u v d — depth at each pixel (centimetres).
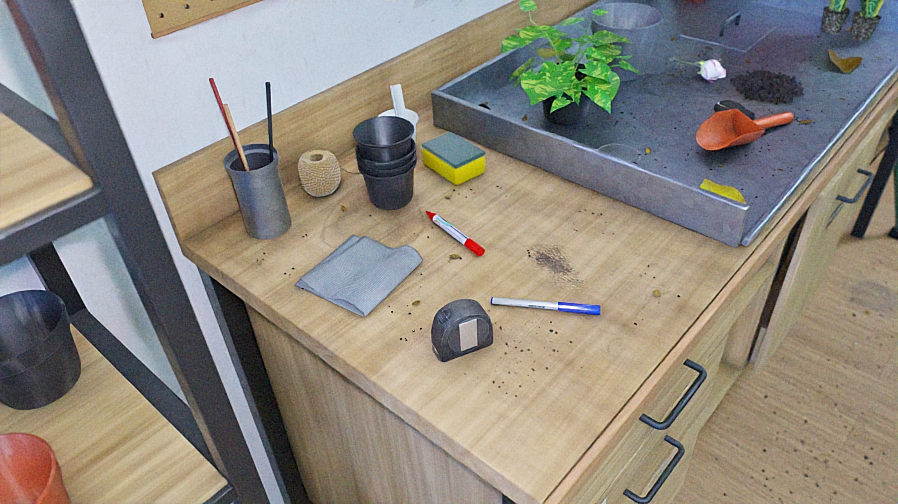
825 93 131.5
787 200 106.2
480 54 141.2
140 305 106.6
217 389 64.6
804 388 189.3
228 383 128.0
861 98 129.4
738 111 118.9
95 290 99.7
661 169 113.6
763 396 187.8
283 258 100.4
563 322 87.9
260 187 98.4
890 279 221.4
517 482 70.5
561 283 93.7
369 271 93.9
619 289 92.2
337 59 116.7
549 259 97.7
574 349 84.3
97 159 47.1
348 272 95.8
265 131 107.9
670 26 160.0
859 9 154.9
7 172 49.1
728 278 93.0
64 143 53.7
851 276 223.3
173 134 99.2
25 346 85.1
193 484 71.9
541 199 109.1
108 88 89.5
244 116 107.1
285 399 126.7
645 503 105.3
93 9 84.3
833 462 171.2
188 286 112.1
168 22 89.4
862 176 172.5
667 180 99.7
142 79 92.5
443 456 91.5
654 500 131.3
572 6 160.2
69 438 77.2
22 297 82.5
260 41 103.9
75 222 47.9
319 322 89.8
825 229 160.2
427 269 97.1
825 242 169.4
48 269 89.0
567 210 106.6
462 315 80.2
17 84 81.3
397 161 101.6
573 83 118.8
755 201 105.6
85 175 48.3
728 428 180.3
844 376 191.9
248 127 106.7
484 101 134.9
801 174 108.9
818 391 188.3
